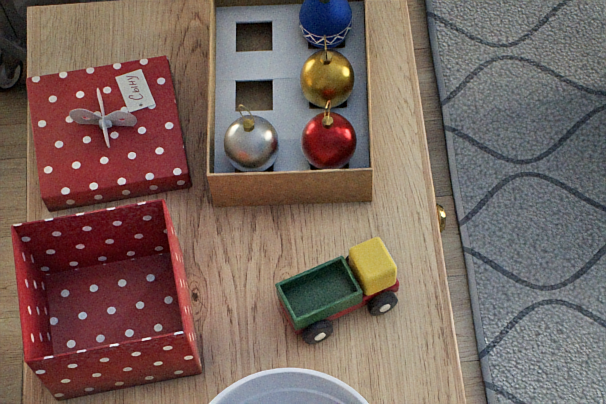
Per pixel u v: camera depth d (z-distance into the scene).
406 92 1.121
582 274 1.971
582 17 2.200
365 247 0.975
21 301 0.929
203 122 1.117
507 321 1.934
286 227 1.063
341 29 1.085
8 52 2.105
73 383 0.965
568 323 1.932
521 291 1.957
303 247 1.053
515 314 1.939
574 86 2.136
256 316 1.025
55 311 1.031
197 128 1.114
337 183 1.037
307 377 0.890
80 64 1.151
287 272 1.043
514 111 2.117
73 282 1.043
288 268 1.044
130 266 1.048
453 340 1.006
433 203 1.067
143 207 0.968
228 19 1.134
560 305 1.946
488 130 2.099
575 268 1.976
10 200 2.092
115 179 1.060
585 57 2.162
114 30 1.168
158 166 1.064
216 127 1.081
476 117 2.112
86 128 1.085
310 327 0.983
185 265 1.050
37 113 1.094
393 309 1.022
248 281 1.040
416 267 1.039
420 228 1.056
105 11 1.178
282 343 1.012
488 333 1.926
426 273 1.036
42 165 1.069
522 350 1.910
